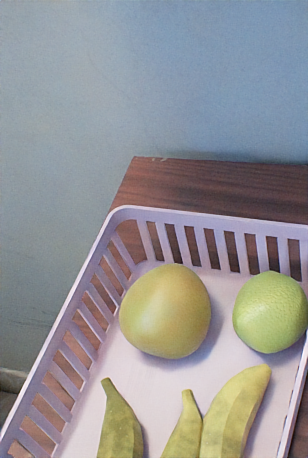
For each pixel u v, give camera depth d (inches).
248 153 25.53
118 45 23.39
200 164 25.15
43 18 23.50
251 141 24.99
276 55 21.63
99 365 20.27
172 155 26.99
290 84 22.36
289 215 22.51
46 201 32.47
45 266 37.63
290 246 21.67
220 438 16.67
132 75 24.28
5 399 55.48
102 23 22.85
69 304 18.91
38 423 17.76
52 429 18.33
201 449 16.73
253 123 24.25
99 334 20.23
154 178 25.26
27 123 28.29
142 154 27.52
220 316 20.45
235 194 23.73
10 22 24.14
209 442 16.75
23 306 42.70
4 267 39.30
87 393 19.75
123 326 19.17
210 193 24.05
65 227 33.77
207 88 23.64
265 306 17.83
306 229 18.53
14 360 50.78
